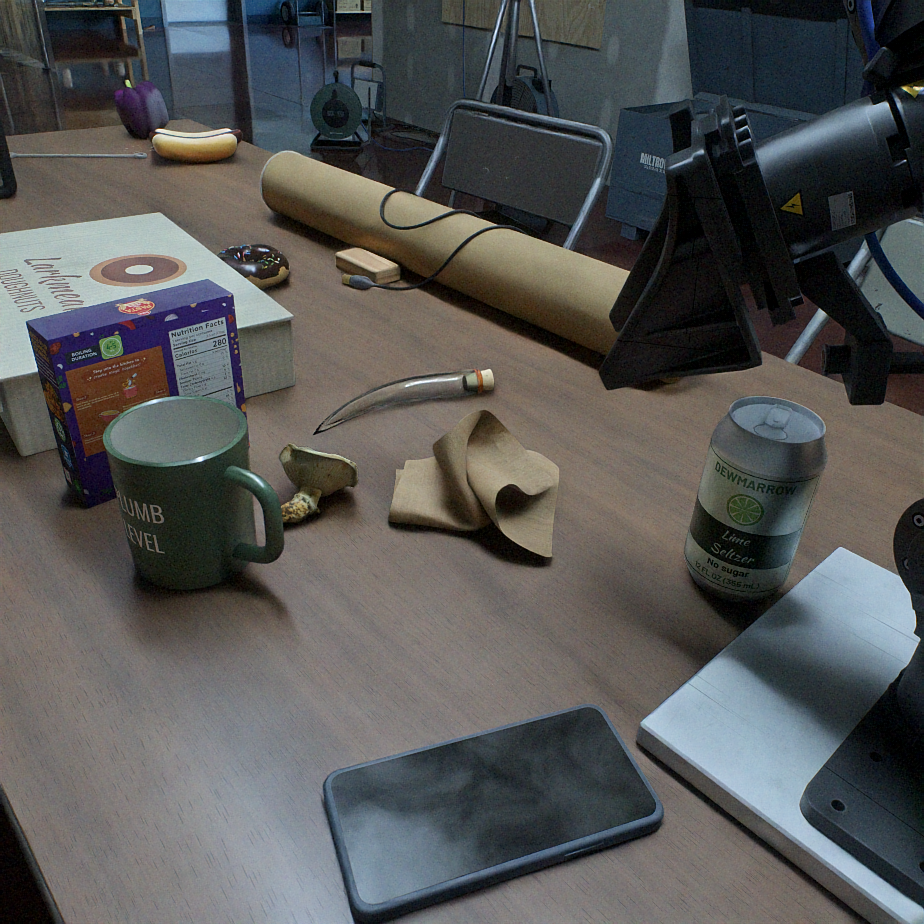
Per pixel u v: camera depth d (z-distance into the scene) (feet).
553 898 1.191
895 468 2.221
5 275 2.471
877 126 1.133
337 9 32.569
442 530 1.901
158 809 1.280
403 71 17.171
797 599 1.678
